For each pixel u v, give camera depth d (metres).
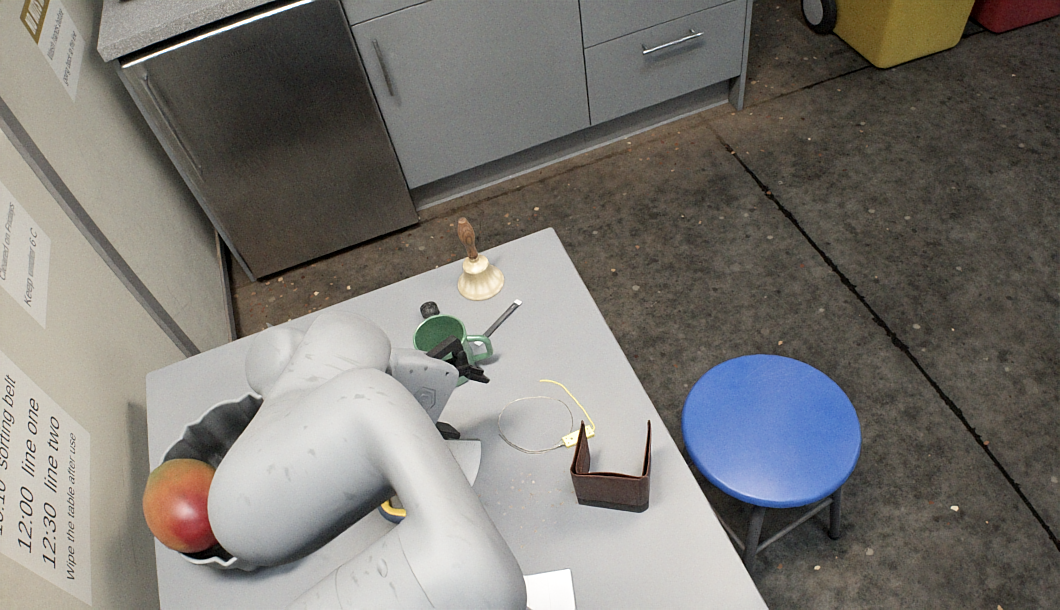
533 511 1.030
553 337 1.206
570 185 2.484
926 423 1.806
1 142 1.168
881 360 1.929
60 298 1.214
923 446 1.772
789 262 2.164
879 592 1.584
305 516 0.436
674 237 2.282
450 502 0.399
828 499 1.518
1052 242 2.083
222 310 2.155
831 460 1.301
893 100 2.534
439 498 0.397
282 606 0.994
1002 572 1.565
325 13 1.808
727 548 0.965
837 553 1.649
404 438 0.422
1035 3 2.601
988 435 1.763
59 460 1.032
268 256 2.297
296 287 2.363
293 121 1.993
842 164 2.377
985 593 1.545
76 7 1.753
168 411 1.218
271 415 0.511
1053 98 2.452
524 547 1.001
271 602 0.999
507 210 2.451
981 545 1.609
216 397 1.222
